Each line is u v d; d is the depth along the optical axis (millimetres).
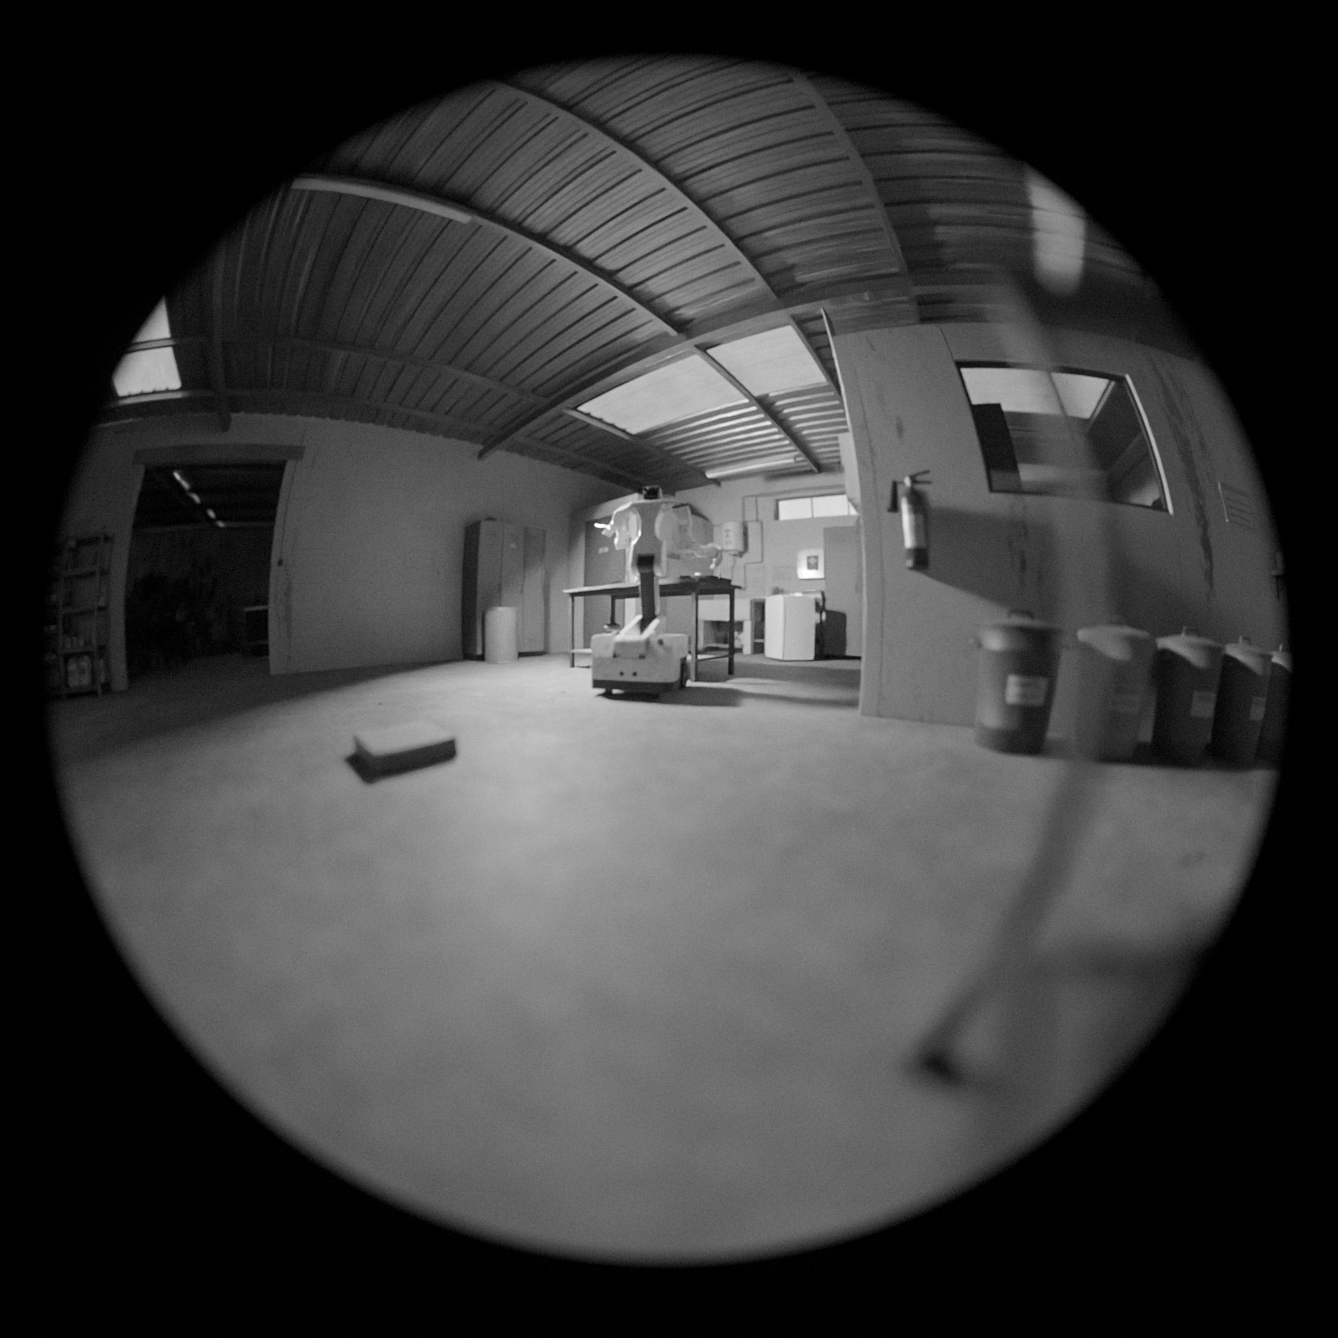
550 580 5730
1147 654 597
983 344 1038
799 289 1723
